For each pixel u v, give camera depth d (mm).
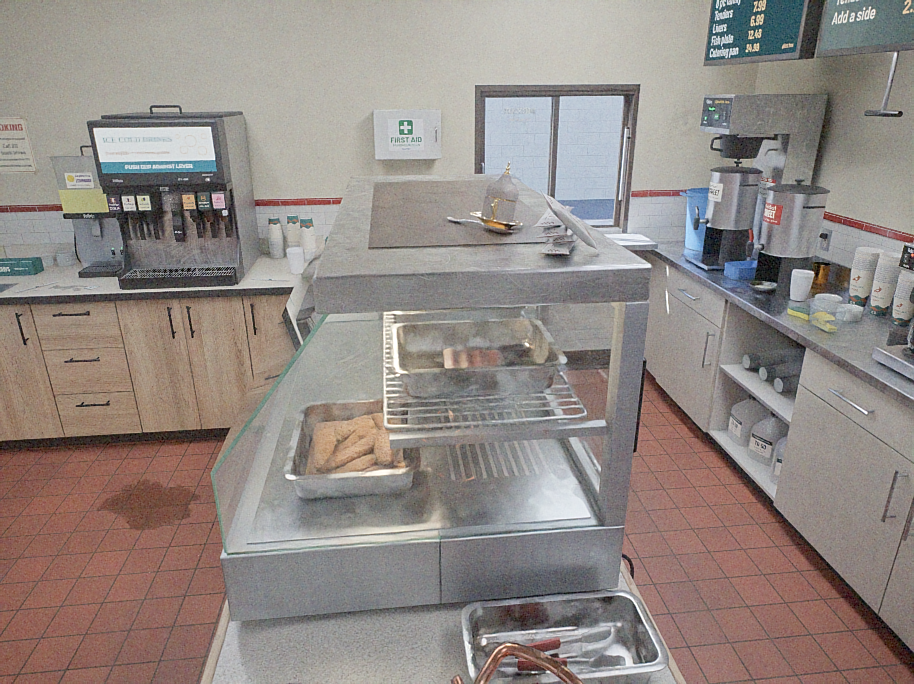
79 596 2451
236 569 1096
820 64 3260
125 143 2940
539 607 1127
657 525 2827
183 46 3425
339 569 1120
